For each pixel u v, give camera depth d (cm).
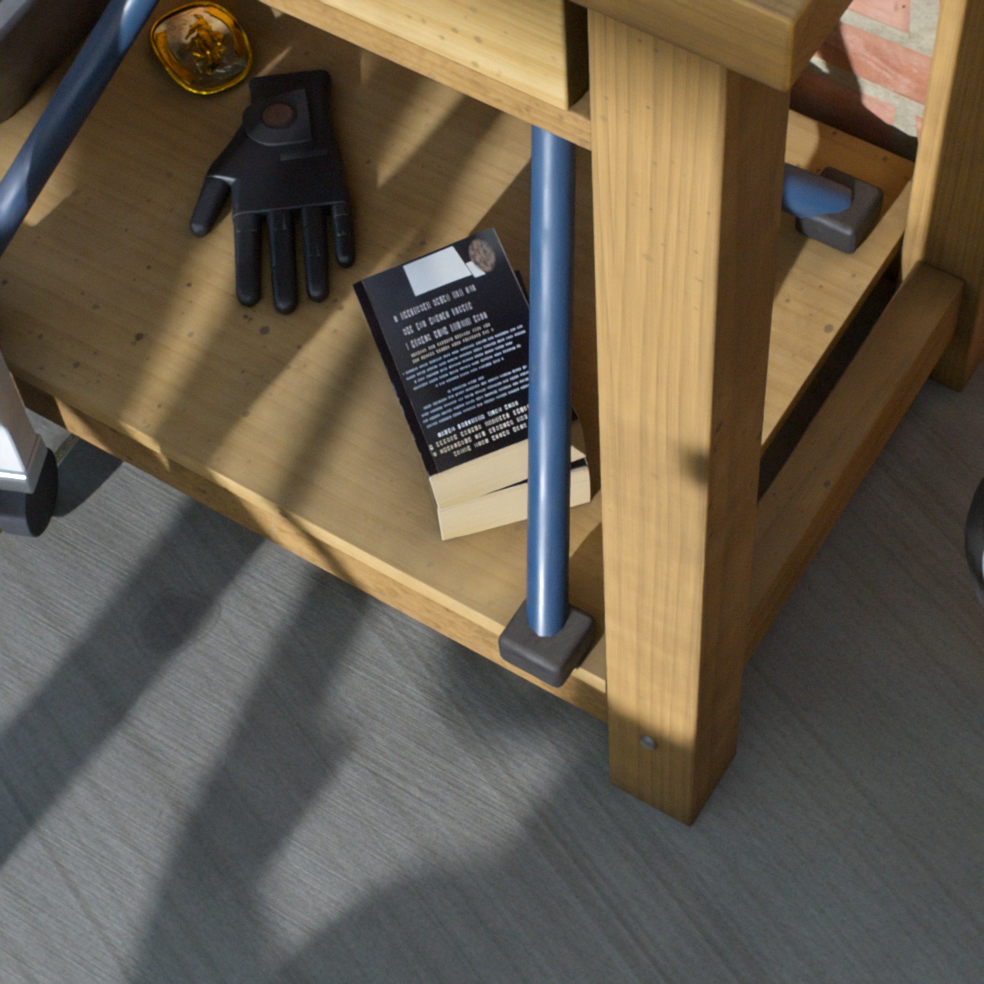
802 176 167.8
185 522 180.6
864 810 164.9
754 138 104.2
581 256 171.6
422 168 176.8
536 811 166.3
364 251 173.0
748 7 85.3
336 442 164.4
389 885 164.1
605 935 161.2
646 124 102.3
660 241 108.9
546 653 151.4
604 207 109.3
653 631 142.7
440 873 164.3
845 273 169.5
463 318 157.7
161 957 162.3
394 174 176.6
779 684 170.4
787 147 175.8
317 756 169.6
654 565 135.6
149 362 168.9
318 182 174.6
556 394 147.6
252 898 164.2
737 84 98.6
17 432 169.9
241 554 178.8
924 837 163.6
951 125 158.4
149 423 166.1
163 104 181.6
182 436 165.4
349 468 163.2
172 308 171.3
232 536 179.7
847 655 171.3
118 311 171.5
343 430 164.9
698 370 115.9
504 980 160.0
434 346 157.0
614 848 164.5
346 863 165.1
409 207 174.9
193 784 169.0
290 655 174.0
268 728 171.0
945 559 175.0
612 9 89.8
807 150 175.6
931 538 176.0
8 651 175.6
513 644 152.0
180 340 169.8
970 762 166.4
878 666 170.7
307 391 166.8
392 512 161.1
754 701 169.8
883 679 170.1
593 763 168.0
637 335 116.6
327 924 162.8
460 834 165.8
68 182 178.1
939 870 162.3
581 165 176.1
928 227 168.4
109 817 168.0
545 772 167.9
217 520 180.5
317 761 169.4
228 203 176.1
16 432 169.7
